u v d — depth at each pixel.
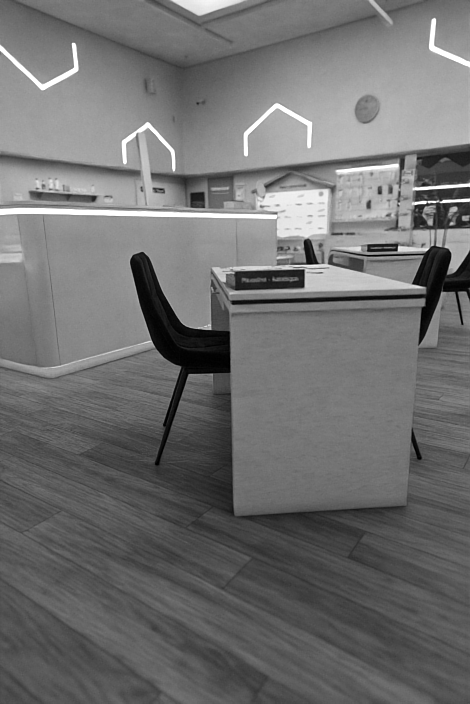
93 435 2.288
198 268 4.191
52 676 1.064
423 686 1.026
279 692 1.015
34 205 2.875
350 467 1.612
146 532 1.546
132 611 1.231
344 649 1.112
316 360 1.509
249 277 1.492
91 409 2.623
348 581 1.319
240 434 1.548
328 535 1.514
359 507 1.653
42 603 1.267
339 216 8.723
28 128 7.193
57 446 2.179
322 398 1.542
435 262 1.927
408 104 7.452
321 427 1.567
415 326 1.510
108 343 3.466
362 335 1.502
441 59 7.095
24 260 2.960
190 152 9.922
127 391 2.906
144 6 7.003
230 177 9.941
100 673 1.066
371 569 1.364
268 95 8.703
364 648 1.115
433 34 7.087
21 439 2.263
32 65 7.137
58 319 3.101
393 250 3.605
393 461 1.621
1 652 1.127
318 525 1.565
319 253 8.756
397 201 8.208
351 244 8.384
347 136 8.064
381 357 1.525
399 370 1.542
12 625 1.201
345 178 8.602
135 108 8.786
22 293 3.048
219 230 4.368
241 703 0.994
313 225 9.097
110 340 3.478
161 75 9.204
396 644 1.125
